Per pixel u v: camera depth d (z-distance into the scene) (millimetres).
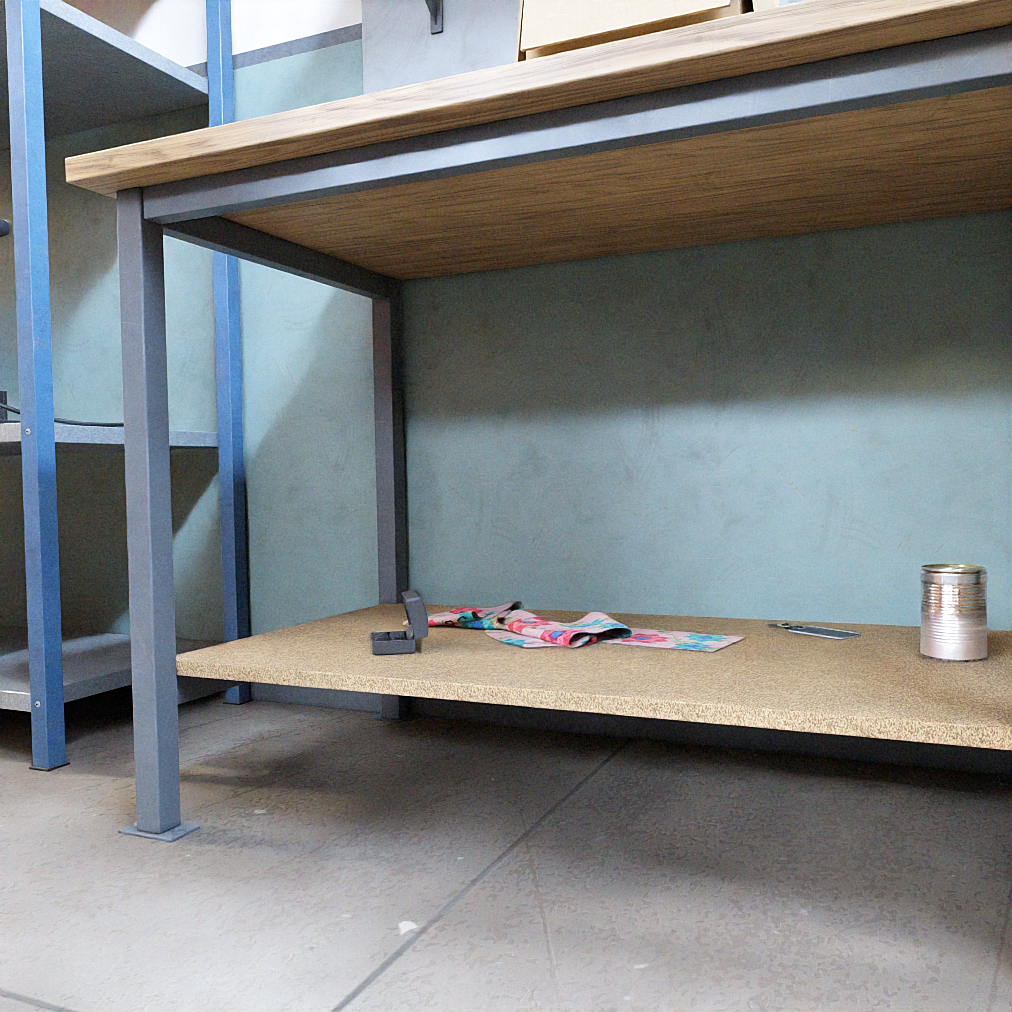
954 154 1110
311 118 1004
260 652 1273
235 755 1554
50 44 1649
